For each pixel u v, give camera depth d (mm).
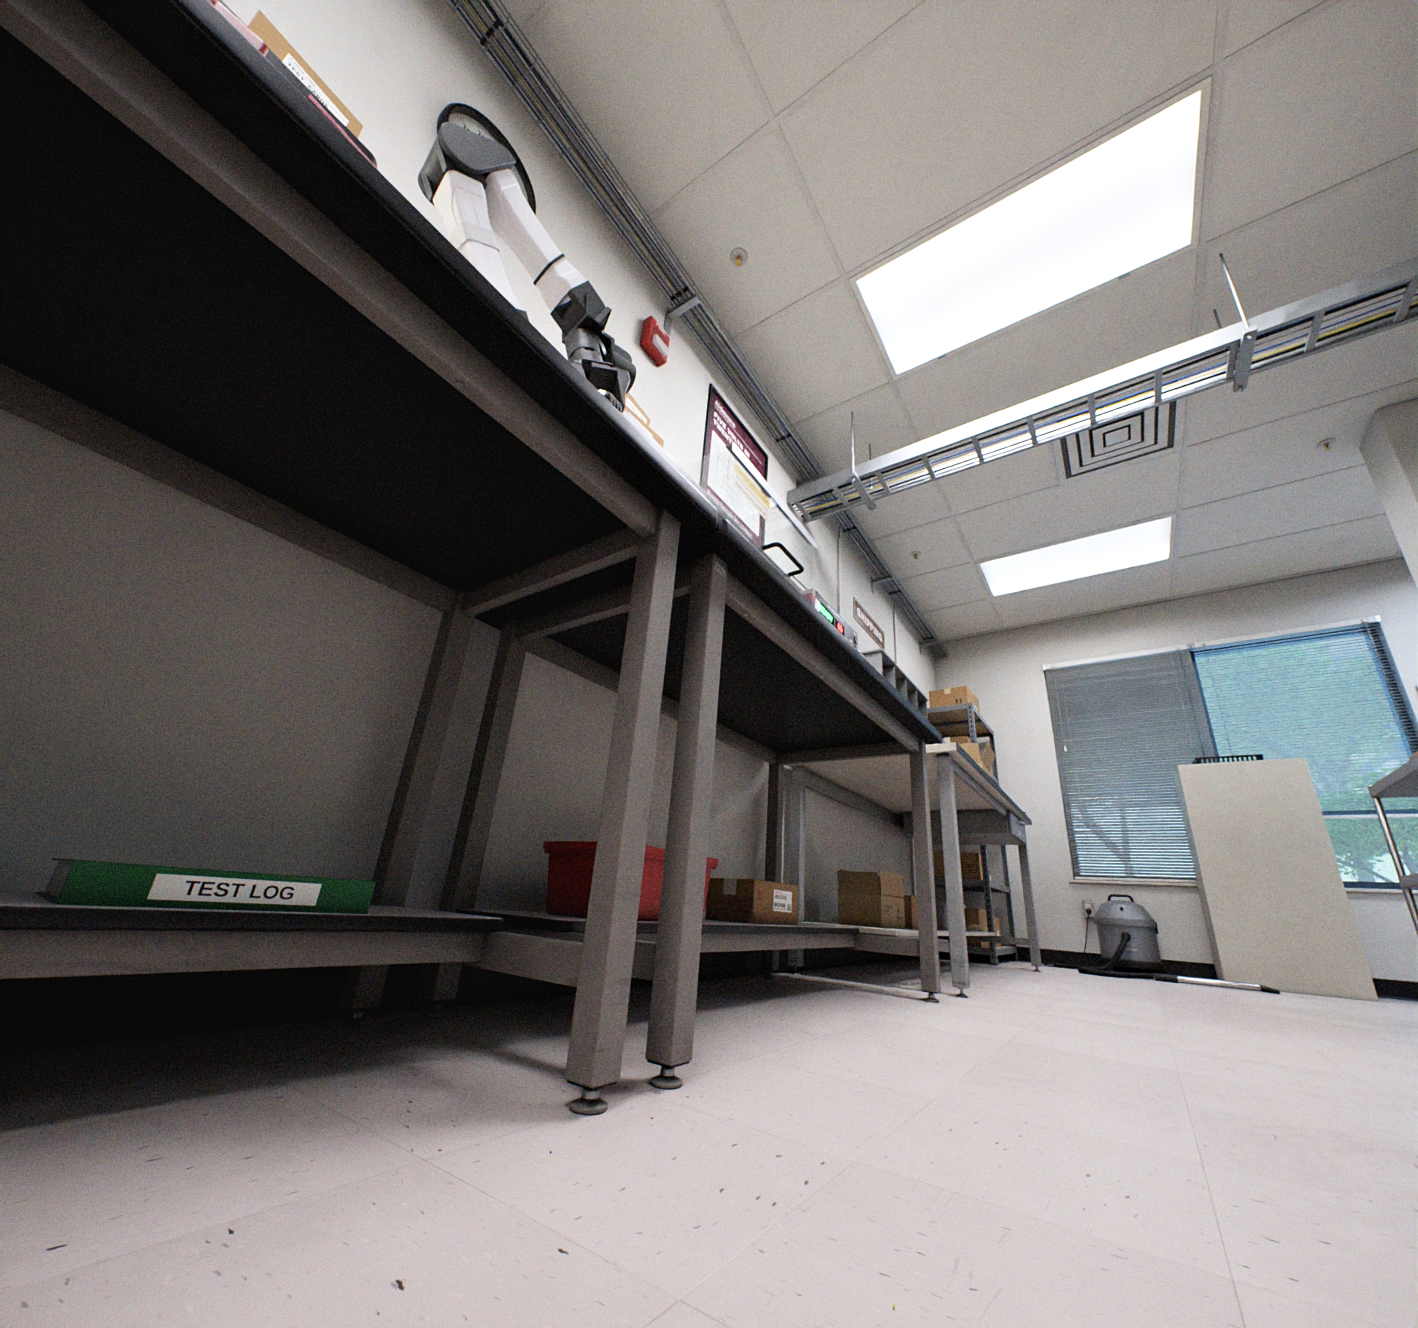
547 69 1779
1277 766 3563
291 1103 655
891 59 1808
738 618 1340
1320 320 2057
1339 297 1996
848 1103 794
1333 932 3208
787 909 1774
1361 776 3674
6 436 843
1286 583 4219
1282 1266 467
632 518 931
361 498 1014
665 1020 824
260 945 662
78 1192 450
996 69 1813
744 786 2376
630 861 789
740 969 2158
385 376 765
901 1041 1218
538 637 1395
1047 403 2482
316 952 705
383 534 1114
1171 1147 715
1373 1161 717
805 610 1286
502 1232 437
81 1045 806
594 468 865
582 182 2073
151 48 473
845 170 2085
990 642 5293
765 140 2019
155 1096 647
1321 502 3477
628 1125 661
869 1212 506
